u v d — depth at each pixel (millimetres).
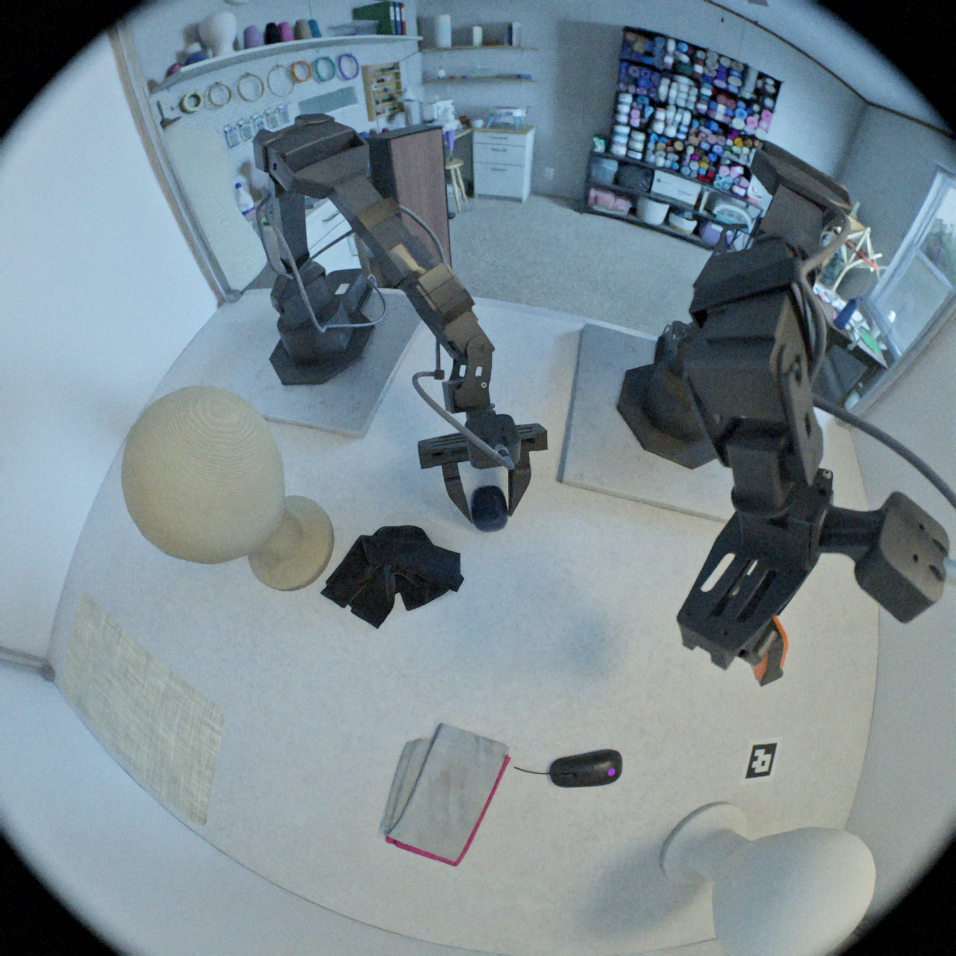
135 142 275
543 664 419
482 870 292
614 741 370
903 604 78
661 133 1746
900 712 247
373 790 344
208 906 140
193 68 393
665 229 2464
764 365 108
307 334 545
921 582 70
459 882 282
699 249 2477
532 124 2202
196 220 545
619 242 2400
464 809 320
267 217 301
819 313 106
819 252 99
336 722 383
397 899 263
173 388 643
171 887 133
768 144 157
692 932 190
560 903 259
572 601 453
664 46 1019
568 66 1579
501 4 1094
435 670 417
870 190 1004
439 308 330
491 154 2287
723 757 341
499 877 286
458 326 365
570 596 456
